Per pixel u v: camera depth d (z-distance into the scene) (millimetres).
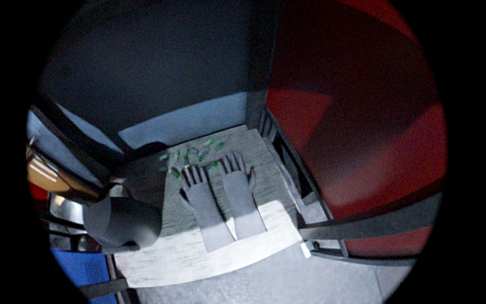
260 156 634
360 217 199
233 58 437
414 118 117
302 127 445
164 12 241
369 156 231
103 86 313
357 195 279
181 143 700
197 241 450
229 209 516
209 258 418
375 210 175
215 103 577
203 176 560
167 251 421
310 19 239
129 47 272
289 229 471
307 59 315
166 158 625
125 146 553
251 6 298
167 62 364
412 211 90
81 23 125
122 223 281
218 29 336
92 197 561
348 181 305
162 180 570
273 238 456
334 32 204
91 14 127
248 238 459
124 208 305
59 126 259
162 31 282
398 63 114
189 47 353
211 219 470
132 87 372
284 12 298
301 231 441
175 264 397
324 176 399
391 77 137
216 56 410
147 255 402
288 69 406
